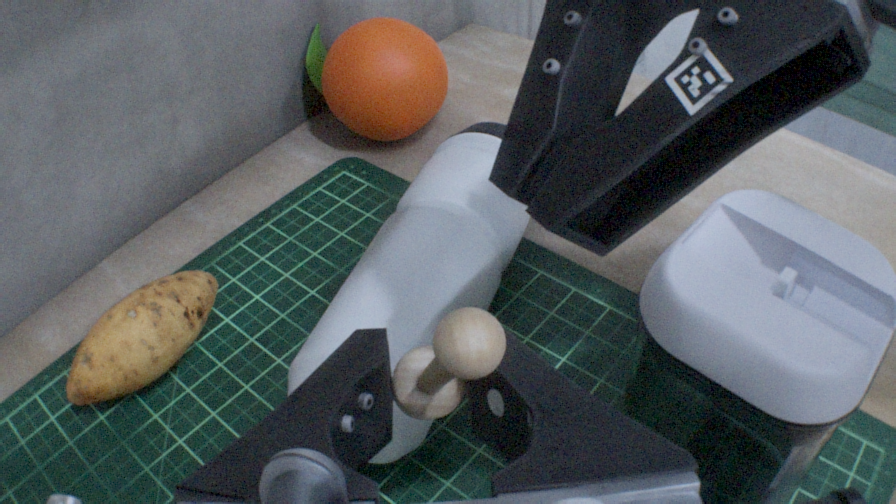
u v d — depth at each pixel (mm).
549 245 481
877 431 350
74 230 461
